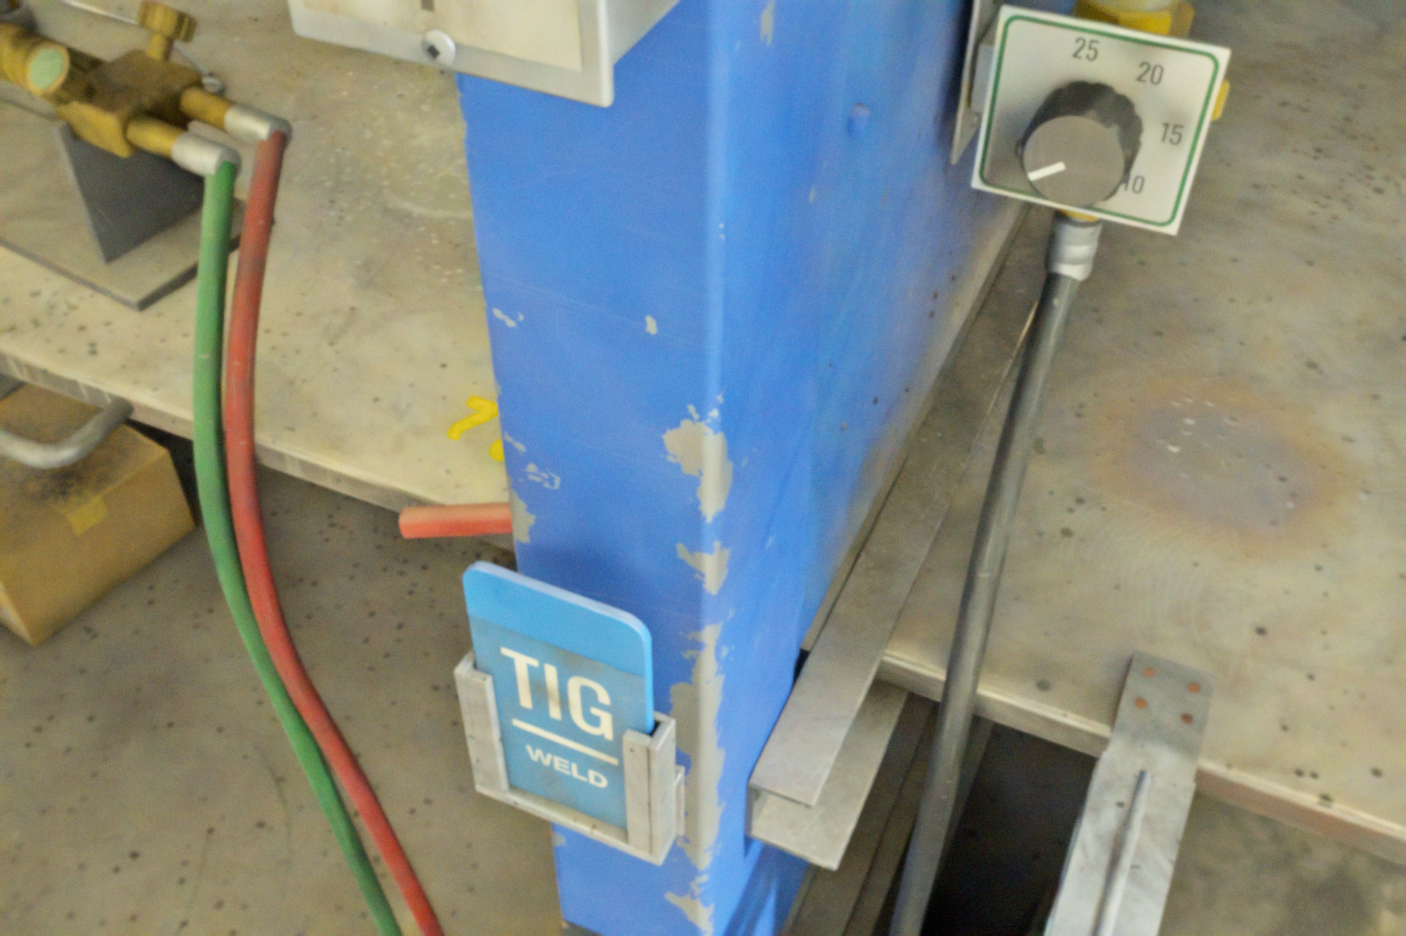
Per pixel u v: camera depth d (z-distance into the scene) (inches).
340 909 55.41
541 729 14.34
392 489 22.47
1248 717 19.08
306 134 30.19
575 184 10.88
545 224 11.29
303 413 23.51
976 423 22.79
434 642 65.38
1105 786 17.67
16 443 23.19
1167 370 24.54
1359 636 20.15
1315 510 22.02
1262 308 25.89
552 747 14.49
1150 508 22.02
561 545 14.05
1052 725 19.37
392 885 56.20
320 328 25.22
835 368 16.31
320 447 22.90
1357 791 18.23
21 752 60.71
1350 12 34.95
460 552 69.60
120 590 67.58
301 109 30.98
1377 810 18.02
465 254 26.95
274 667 26.31
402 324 25.32
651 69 9.89
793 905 26.27
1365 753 18.66
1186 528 21.71
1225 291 26.27
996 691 19.42
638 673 12.94
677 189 10.49
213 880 56.29
